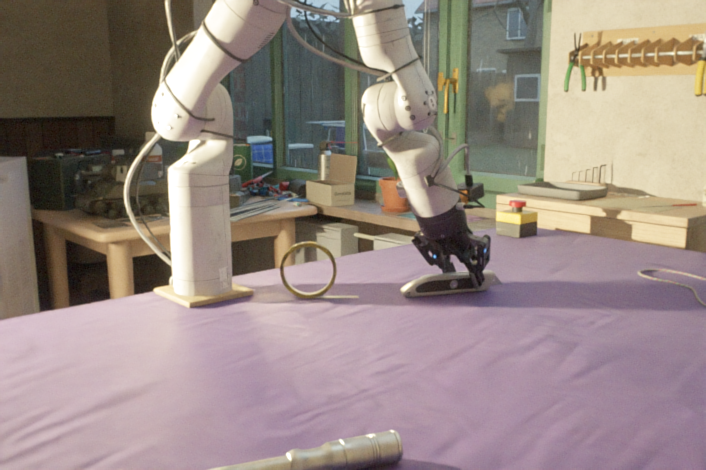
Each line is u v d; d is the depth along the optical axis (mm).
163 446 674
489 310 1101
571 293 1195
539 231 1743
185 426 715
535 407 758
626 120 2023
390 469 632
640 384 818
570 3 2102
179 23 3759
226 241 1157
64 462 644
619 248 1548
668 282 1262
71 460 648
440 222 1096
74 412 746
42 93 4198
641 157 2005
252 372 854
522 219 1653
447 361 889
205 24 1023
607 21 2026
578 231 1840
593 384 818
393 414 741
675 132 1926
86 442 682
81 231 2373
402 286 1240
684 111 1901
